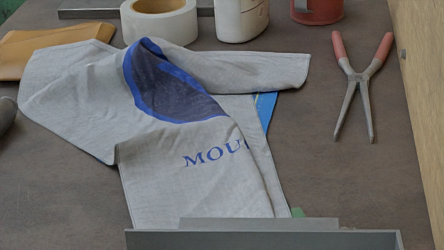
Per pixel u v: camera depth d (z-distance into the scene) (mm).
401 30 981
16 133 890
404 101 908
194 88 903
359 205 728
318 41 1080
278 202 727
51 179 798
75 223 727
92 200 760
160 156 801
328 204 732
